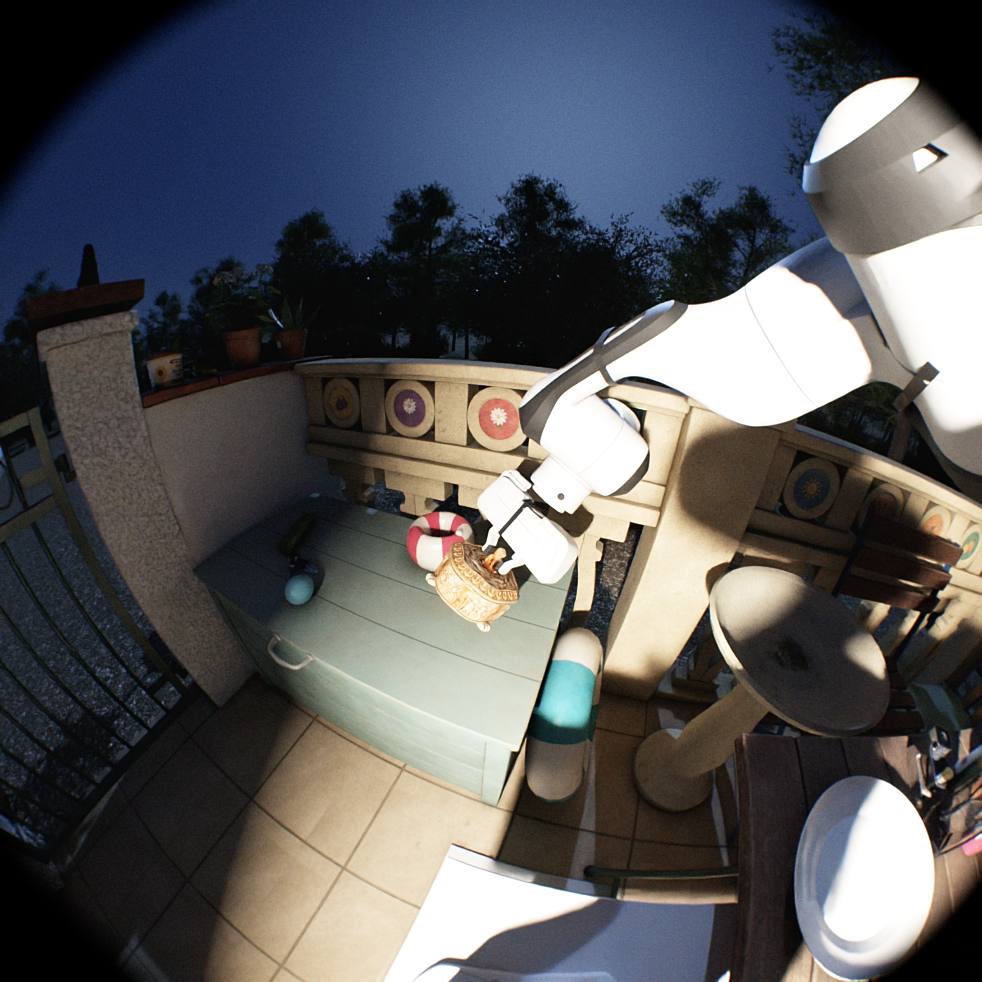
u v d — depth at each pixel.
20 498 0.231
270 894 0.351
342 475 1.063
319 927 0.318
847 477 0.540
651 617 0.825
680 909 0.144
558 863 0.544
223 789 0.551
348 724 0.728
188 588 0.673
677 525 0.692
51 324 0.224
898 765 0.143
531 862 0.548
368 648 0.548
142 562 0.532
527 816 0.665
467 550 0.553
